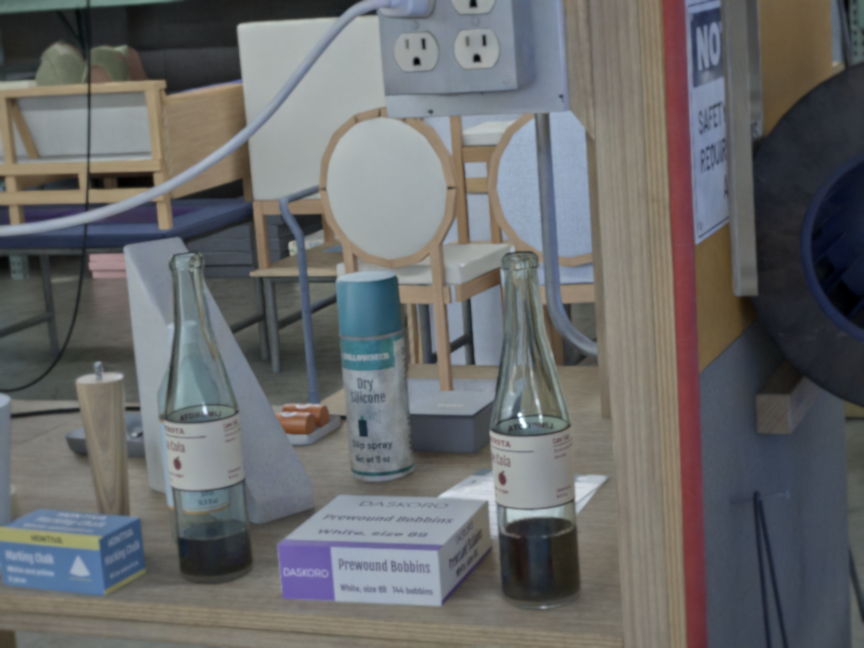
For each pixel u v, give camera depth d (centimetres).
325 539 158.7
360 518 163.9
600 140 137.7
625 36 135.4
